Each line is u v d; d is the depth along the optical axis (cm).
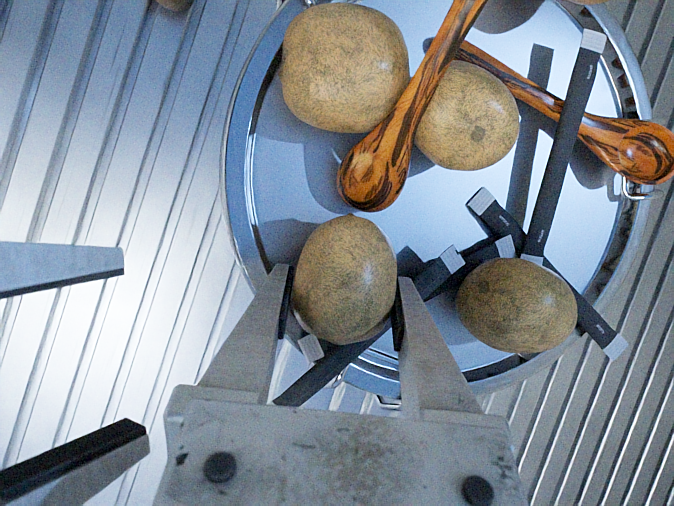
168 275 44.6
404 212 22.4
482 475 10.1
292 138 20.8
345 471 9.8
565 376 56.7
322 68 16.9
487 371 24.2
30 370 42.9
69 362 43.6
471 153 18.2
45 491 10.5
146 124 42.5
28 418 44.6
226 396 13.0
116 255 11.7
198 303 45.6
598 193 24.8
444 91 17.5
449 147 18.2
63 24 40.0
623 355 58.3
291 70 17.5
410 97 17.3
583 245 25.0
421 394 14.2
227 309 47.2
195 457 9.7
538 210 22.6
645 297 57.9
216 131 43.9
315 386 20.7
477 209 23.0
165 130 42.9
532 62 22.9
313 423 10.7
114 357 44.5
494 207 23.1
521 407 55.9
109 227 42.9
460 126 17.6
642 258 58.1
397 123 17.9
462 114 17.4
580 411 57.9
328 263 17.0
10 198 40.8
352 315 17.0
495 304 19.7
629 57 23.3
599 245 25.2
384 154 18.6
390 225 22.3
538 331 19.4
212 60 43.0
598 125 22.7
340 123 18.1
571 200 24.4
